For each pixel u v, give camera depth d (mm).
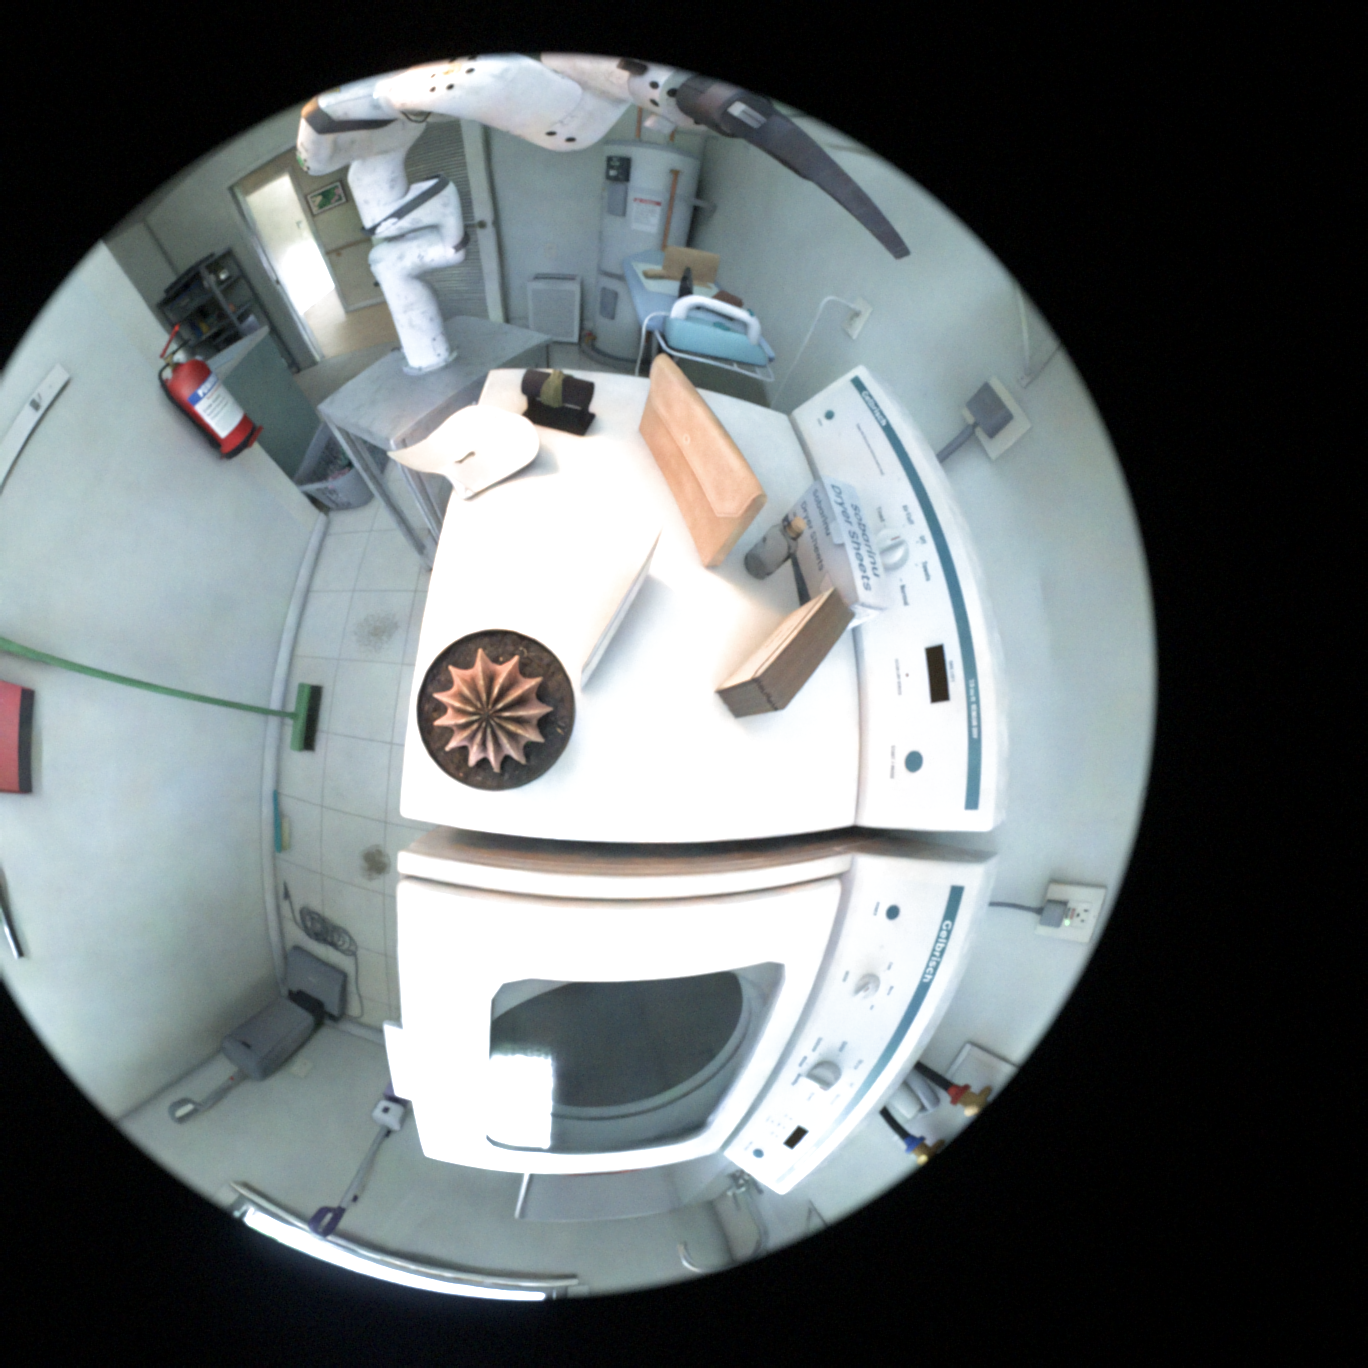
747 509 263
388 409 523
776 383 702
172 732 709
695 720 340
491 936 293
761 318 641
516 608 368
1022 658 156
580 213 829
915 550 254
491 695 225
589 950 287
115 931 292
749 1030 298
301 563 1332
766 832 313
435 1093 236
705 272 597
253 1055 443
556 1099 341
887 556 284
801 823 312
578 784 332
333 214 845
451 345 567
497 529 388
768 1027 243
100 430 232
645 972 278
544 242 1070
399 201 156
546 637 361
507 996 296
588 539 382
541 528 387
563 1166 183
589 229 945
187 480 623
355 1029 939
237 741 1022
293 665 1330
